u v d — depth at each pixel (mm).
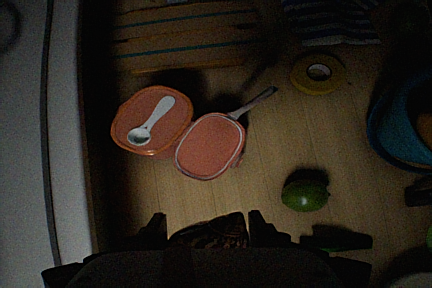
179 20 536
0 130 333
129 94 532
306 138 506
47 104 349
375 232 469
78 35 377
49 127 342
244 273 101
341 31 501
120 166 504
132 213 487
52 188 327
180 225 480
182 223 481
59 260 310
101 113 526
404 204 477
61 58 361
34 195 315
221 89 529
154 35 532
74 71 358
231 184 492
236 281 95
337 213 478
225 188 491
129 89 534
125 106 417
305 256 118
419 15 486
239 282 94
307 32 521
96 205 443
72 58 361
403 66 474
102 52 552
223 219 185
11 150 327
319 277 100
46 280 120
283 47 543
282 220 478
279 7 564
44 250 302
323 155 498
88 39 527
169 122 413
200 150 437
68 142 337
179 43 526
